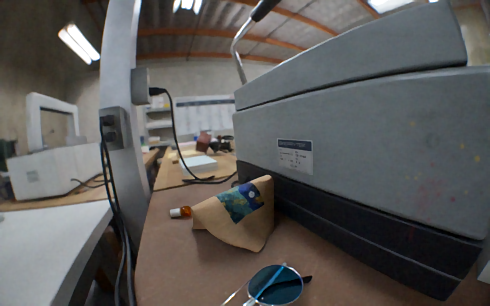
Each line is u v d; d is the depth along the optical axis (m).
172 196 0.399
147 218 0.285
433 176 0.068
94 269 0.215
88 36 3.130
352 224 0.138
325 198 0.171
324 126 0.160
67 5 1.594
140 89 0.379
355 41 0.105
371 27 0.087
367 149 0.119
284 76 0.202
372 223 0.117
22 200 0.272
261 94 0.261
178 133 3.942
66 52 2.205
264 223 0.225
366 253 0.120
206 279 0.147
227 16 5.348
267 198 0.237
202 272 0.158
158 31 5.243
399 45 0.073
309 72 0.163
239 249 0.198
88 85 2.766
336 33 6.462
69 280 0.101
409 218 0.085
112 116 0.297
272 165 0.265
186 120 3.997
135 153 0.378
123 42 0.322
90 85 2.792
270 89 0.236
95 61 3.996
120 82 0.338
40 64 1.396
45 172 0.320
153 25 4.905
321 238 0.195
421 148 0.076
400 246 0.088
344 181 0.145
